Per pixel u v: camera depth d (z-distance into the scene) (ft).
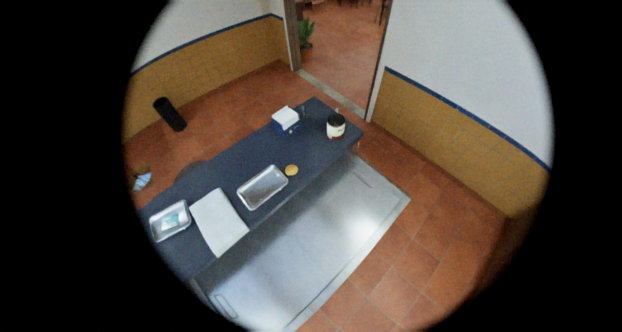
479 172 5.672
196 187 2.588
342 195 3.309
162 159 6.734
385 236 5.532
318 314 4.234
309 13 16.461
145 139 7.266
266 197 2.552
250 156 2.964
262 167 2.855
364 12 17.196
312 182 3.436
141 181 6.010
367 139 7.790
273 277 2.520
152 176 6.249
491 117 4.532
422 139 6.702
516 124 4.129
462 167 6.075
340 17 16.046
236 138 7.546
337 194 3.317
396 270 4.952
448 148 6.089
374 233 2.932
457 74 4.598
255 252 2.713
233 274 2.491
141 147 6.996
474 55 4.048
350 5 18.387
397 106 6.672
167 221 2.231
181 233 2.174
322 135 3.285
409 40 5.002
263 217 2.415
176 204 2.368
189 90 8.110
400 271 4.935
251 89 9.478
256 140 3.161
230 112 8.431
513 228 4.880
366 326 4.070
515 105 3.934
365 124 8.302
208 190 2.575
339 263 2.654
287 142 3.163
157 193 5.874
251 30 8.649
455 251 5.248
